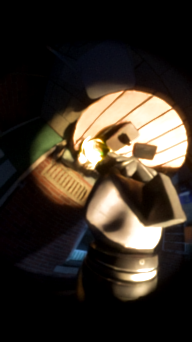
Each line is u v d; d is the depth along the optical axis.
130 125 0.199
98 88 0.345
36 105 0.921
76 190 1.244
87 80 0.316
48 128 1.329
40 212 0.823
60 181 1.133
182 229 0.832
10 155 0.753
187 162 0.371
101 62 0.195
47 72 0.480
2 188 0.574
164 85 0.276
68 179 1.219
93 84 0.330
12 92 0.380
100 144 0.380
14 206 0.616
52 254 0.612
